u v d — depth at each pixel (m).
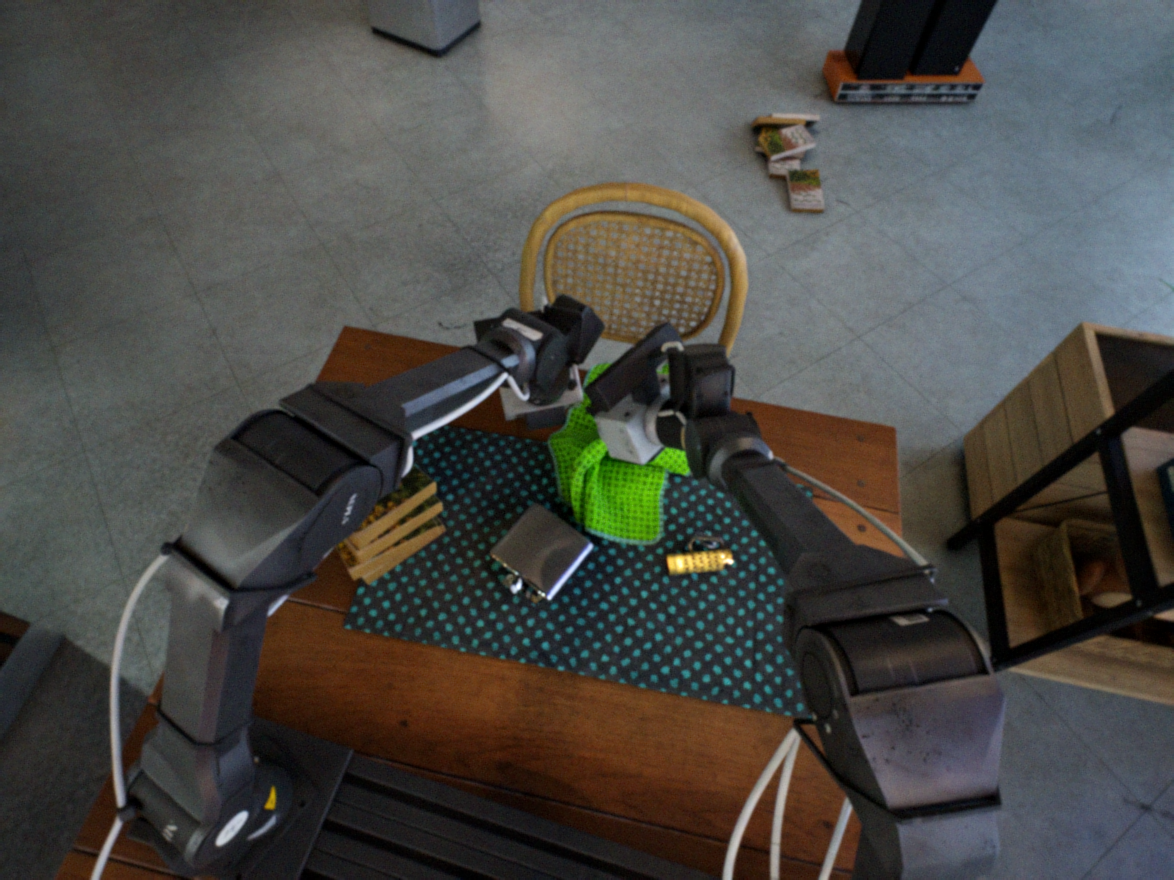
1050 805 1.324
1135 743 1.388
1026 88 2.649
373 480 0.421
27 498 1.615
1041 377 1.439
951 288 2.062
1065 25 2.913
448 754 0.671
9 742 1.336
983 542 1.451
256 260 2.050
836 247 2.145
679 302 1.110
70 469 1.659
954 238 2.181
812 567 0.390
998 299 2.042
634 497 0.816
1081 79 2.693
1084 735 1.394
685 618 0.745
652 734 0.685
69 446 1.693
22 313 1.916
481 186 2.257
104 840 0.625
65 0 2.813
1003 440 1.542
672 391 0.652
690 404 0.625
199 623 0.393
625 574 0.771
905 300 2.030
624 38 2.768
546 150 2.367
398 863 0.588
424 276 2.032
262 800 0.515
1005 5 2.992
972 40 2.401
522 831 0.604
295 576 0.401
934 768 0.320
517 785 0.658
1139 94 2.647
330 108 2.464
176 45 2.657
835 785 0.665
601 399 0.647
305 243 2.094
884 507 0.829
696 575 0.772
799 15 2.901
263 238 2.100
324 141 2.362
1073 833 1.299
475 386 0.528
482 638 0.728
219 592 0.377
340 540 0.421
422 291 2.000
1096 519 1.435
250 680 0.441
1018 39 2.842
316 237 2.109
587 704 0.699
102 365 1.827
